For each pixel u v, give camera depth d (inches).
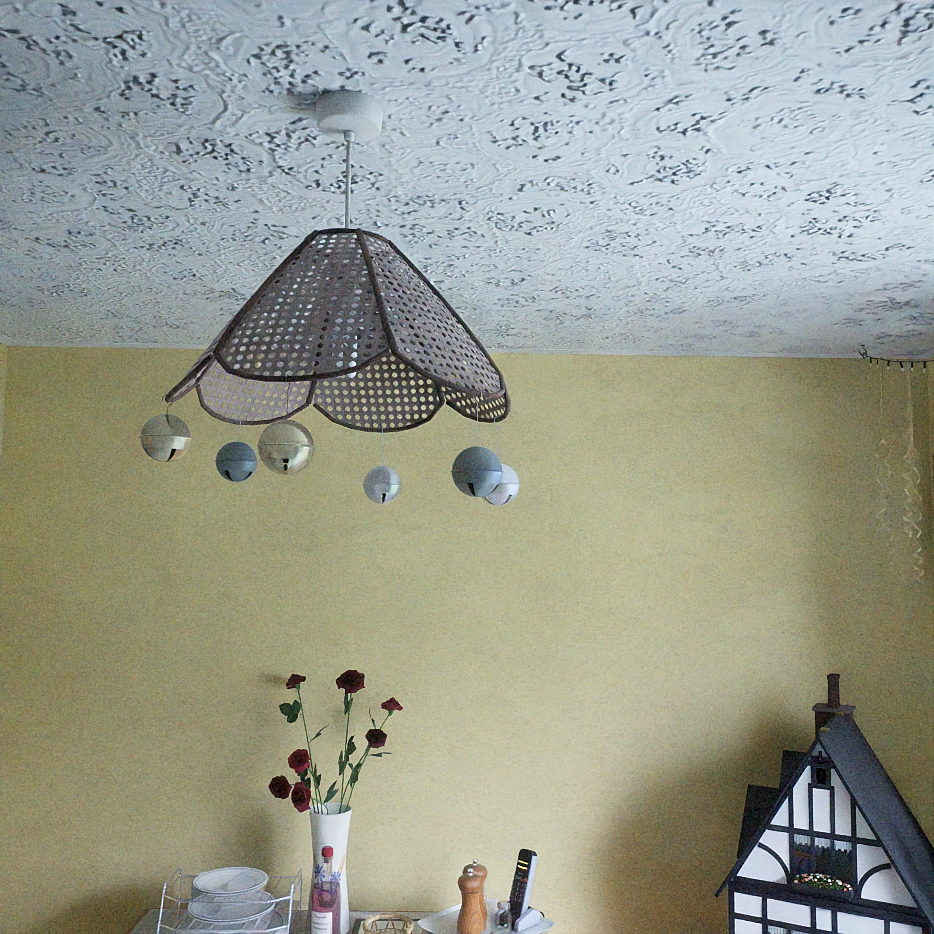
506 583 102.15
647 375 104.44
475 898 83.97
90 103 46.46
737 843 100.08
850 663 101.97
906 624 102.44
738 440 103.95
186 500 102.40
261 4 37.78
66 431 102.86
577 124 48.15
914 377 104.90
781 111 46.47
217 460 49.25
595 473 103.38
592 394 104.16
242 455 49.13
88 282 78.39
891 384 104.79
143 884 98.75
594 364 104.46
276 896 98.85
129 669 100.70
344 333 38.55
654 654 101.72
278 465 35.96
